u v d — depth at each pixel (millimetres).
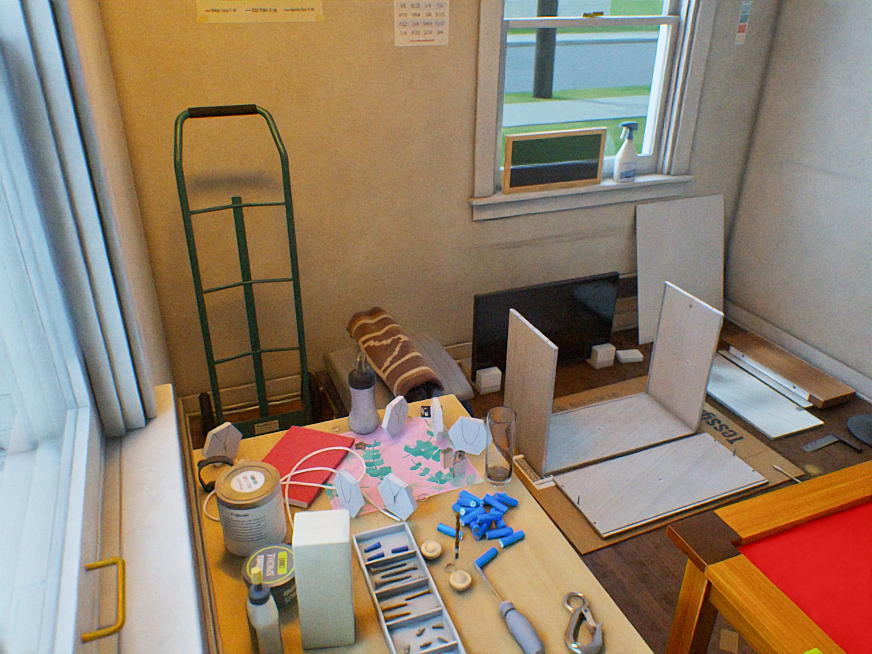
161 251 2543
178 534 903
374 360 2501
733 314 3666
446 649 1016
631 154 3116
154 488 982
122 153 1926
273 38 2374
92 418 1002
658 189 3282
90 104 918
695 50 3019
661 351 2870
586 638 1048
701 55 3042
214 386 2491
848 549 1253
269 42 2375
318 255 2785
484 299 2878
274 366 2929
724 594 1162
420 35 2558
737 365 3260
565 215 3160
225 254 2638
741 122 3314
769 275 3420
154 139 2370
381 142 2680
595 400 2986
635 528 2295
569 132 2965
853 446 2701
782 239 3310
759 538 1273
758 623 1096
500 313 2942
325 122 2565
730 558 1207
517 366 2560
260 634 952
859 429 2792
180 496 968
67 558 748
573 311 3093
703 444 2688
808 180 3123
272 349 2554
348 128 2607
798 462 2631
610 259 3375
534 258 3199
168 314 2656
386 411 1454
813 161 3083
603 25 2889
